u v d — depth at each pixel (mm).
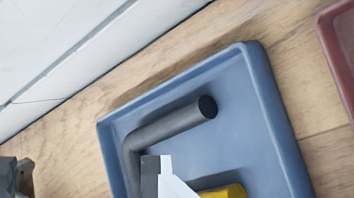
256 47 340
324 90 313
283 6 334
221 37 378
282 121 327
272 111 325
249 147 356
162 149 431
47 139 605
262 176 348
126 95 475
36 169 631
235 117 365
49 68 463
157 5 374
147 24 408
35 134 629
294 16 327
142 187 236
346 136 303
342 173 306
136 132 428
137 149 435
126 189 471
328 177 313
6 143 701
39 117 635
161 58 433
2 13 316
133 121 461
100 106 511
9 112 568
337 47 294
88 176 535
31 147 640
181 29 412
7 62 406
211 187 387
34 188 638
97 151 519
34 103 559
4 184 235
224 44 376
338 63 289
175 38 418
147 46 449
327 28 296
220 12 378
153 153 441
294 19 327
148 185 235
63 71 471
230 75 367
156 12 387
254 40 354
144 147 429
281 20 335
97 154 520
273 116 323
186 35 408
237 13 365
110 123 486
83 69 483
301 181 316
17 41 368
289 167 314
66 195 574
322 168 316
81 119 541
